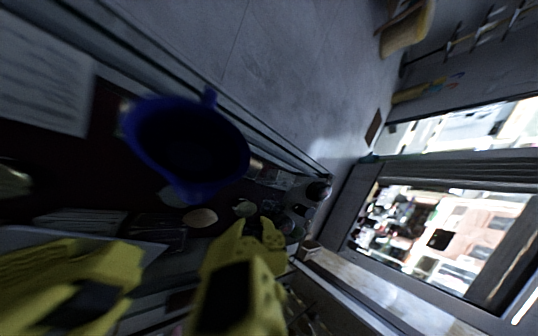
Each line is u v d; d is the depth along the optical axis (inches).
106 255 4.84
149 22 22.01
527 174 44.11
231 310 1.98
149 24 22.08
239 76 32.65
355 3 46.14
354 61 56.58
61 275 3.95
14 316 2.78
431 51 84.41
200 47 26.70
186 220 8.00
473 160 52.04
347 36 49.25
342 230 86.83
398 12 63.33
